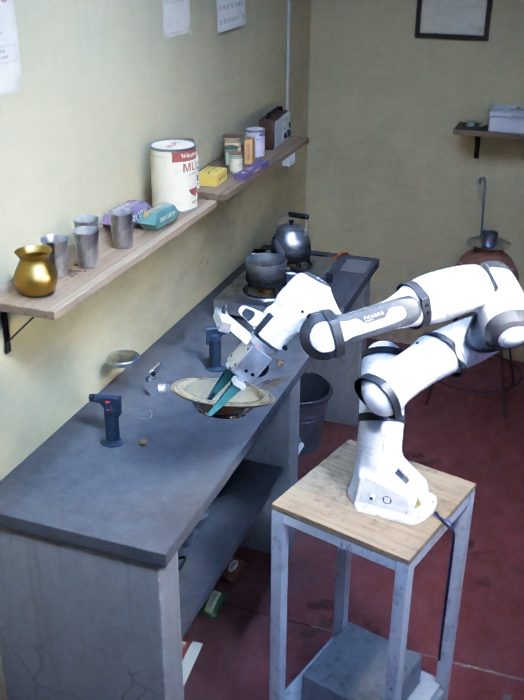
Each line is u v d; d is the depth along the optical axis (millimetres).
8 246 2271
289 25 4000
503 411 4288
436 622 3049
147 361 3042
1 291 2222
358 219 4636
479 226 4433
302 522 2206
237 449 2540
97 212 2668
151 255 3059
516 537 3473
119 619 2293
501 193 4331
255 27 3645
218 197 3032
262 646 2944
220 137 3474
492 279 1940
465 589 3201
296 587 3206
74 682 2460
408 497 2168
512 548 3412
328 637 2982
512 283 1965
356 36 4267
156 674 2330
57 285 2260
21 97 2226
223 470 2443
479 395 4516
